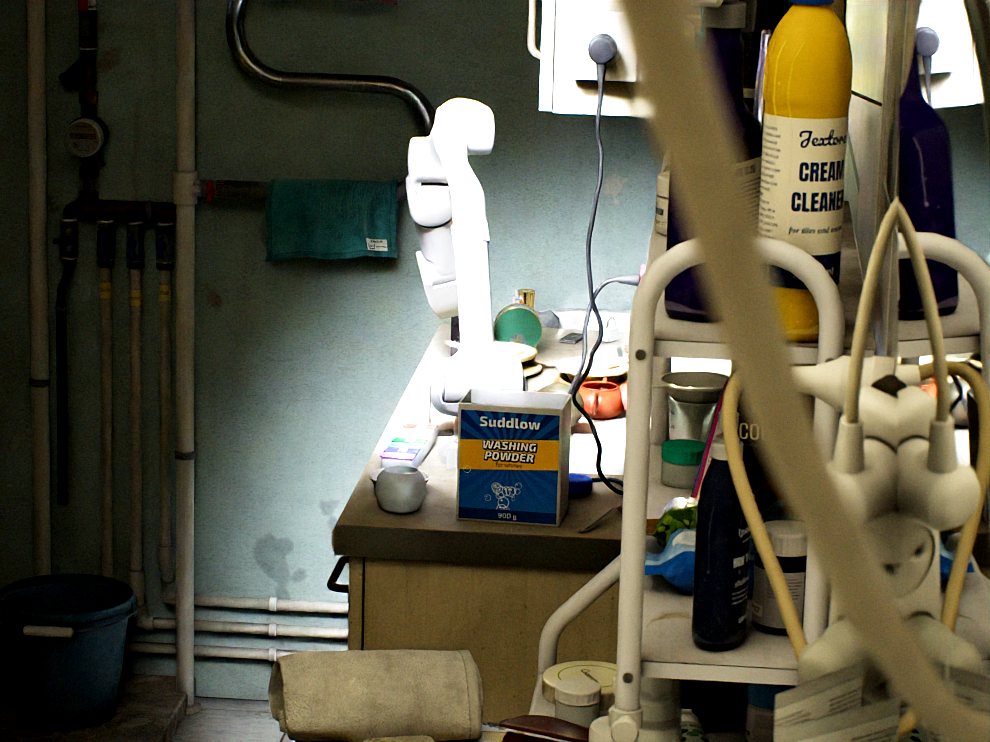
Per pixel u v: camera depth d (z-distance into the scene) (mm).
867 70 2797
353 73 5035
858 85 2997
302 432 5196
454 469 3672
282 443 5204
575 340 4414
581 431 3882
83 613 4954
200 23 5041
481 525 3424
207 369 5186
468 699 2766
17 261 5173
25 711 5043
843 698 1267
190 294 5068
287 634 5259
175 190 5022
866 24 2870
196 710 5244
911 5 1942
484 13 4989
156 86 5074
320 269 5123
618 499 3553
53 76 5088
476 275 3715
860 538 306
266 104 5063
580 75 3488
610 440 3811
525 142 5034
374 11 5006
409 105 4958
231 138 5083
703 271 242
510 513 3429
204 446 5220
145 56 5064
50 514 5279
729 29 2125
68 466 5254
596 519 3462
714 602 2158
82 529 5279
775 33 2059
